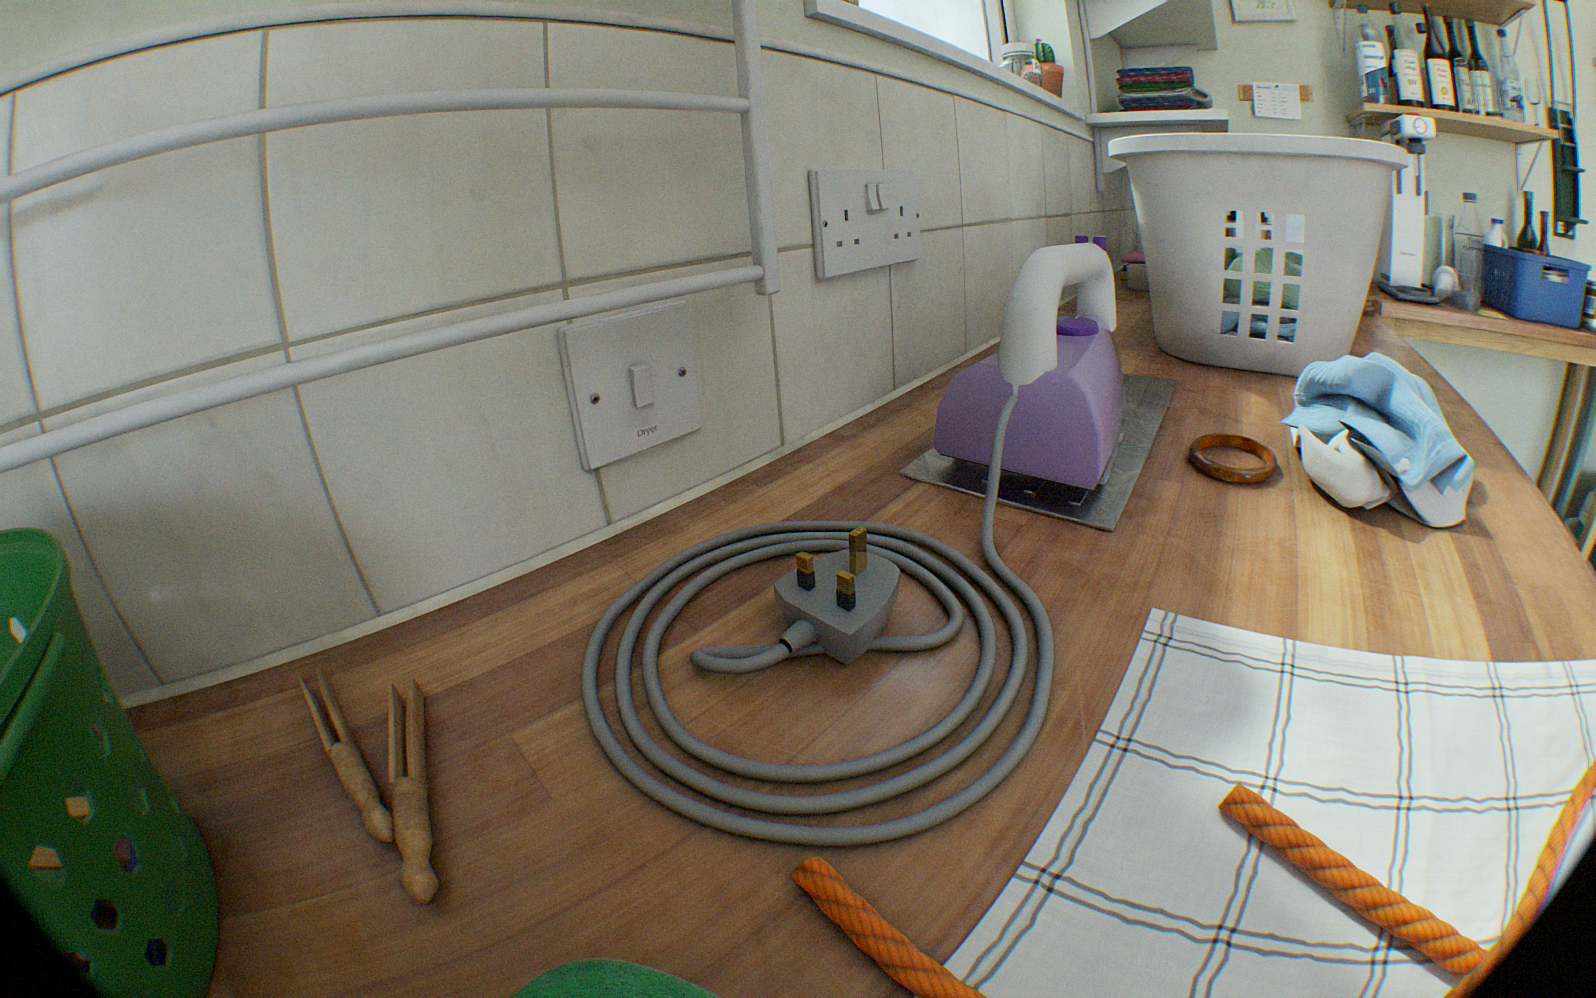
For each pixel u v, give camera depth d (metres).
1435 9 0.537
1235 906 0.056
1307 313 0.394
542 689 0.188
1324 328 0.385
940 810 0.123
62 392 0.093
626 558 0.290
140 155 0.103
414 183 0.220
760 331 0.392
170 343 0.139
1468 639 0.082
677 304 0.332
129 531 0.117
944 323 0.583
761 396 0.400
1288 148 0.349
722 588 0.261
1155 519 0.264
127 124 0.108
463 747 0.151
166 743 0.087
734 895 0.103
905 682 0.189
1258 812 0.078
